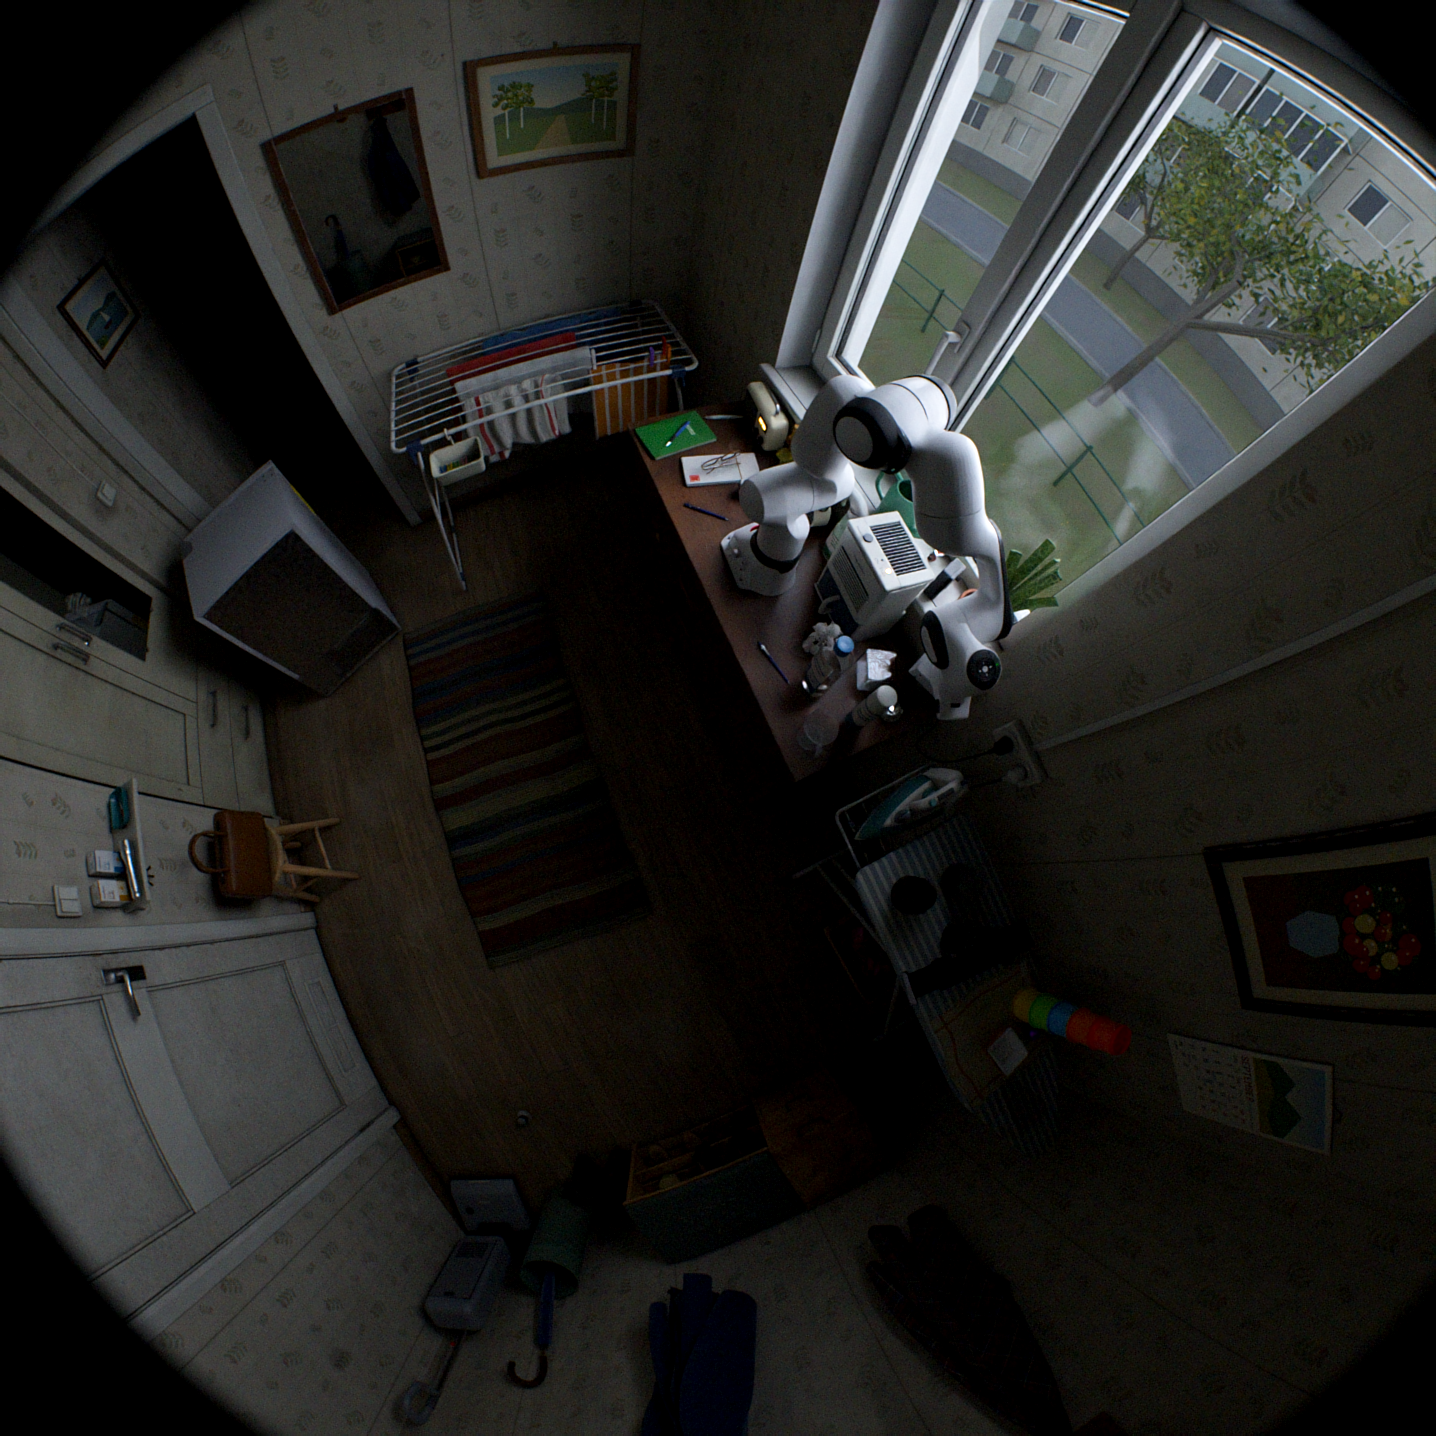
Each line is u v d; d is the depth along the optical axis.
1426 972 0.230
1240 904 0.563
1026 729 0.989
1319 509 0.323
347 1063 1.187
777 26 0.439
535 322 1.347
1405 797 0.287
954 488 0.605
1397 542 0.241
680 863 1.818
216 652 1.272
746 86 0.648
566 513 2.143
